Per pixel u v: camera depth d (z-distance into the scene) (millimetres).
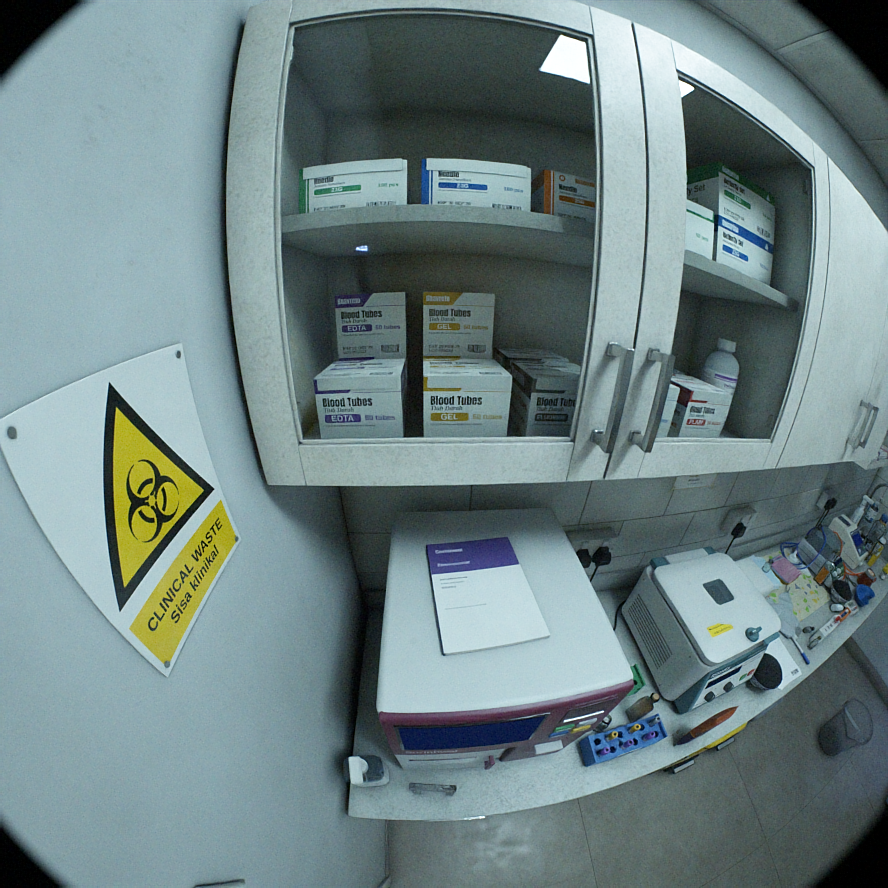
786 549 931
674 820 567
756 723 816
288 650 362
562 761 475
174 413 191
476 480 345
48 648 65
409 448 323
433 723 294
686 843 442
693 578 646
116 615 117
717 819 477
